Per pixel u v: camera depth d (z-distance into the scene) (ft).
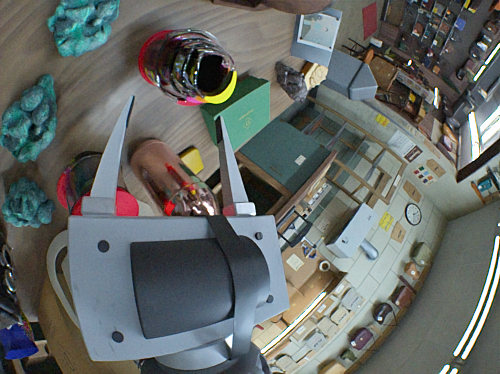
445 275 3.579
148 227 0.272
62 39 0.191
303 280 5.530
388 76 6.705
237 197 0.501
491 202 2.356
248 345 0.277
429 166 4.819
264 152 5.312
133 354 0.173
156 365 0.240
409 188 6.026
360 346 3.997
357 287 5.186
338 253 5.325
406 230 5.500
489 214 2.357
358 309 4.882
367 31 6.595
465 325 1.334
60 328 0.515
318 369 4.237
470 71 3.168
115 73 0.510
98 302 0.179
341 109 6.793
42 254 0.592
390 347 3.592
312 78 1.484
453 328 1.698
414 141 4.835
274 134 5.501
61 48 0.203
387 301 4.731
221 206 6.523
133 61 0.533
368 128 6.375
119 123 0.363
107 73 0.482
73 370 0.399
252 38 0.859
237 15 0.668
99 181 0.298
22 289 0.435
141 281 0.184
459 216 4.321
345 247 4.886
